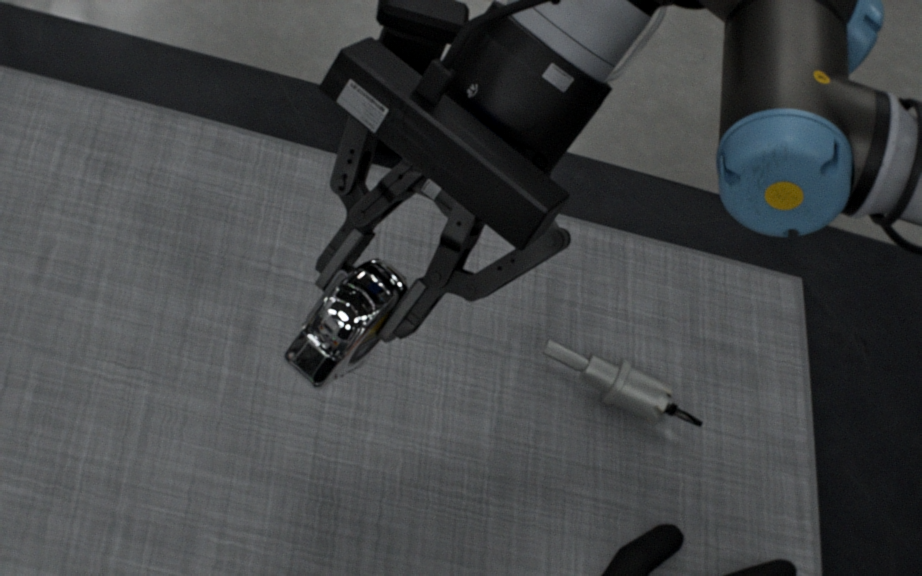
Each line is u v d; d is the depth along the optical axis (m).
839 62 0.872
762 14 0.885
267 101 1.274
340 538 1.067
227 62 1.287
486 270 0.933
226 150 1.232
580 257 1.271
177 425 1.081
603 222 1.301
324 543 1.062
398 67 0.871
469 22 0.840
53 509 1.018
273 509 1.065
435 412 1.147
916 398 1.289
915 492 1.231
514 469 1.138
